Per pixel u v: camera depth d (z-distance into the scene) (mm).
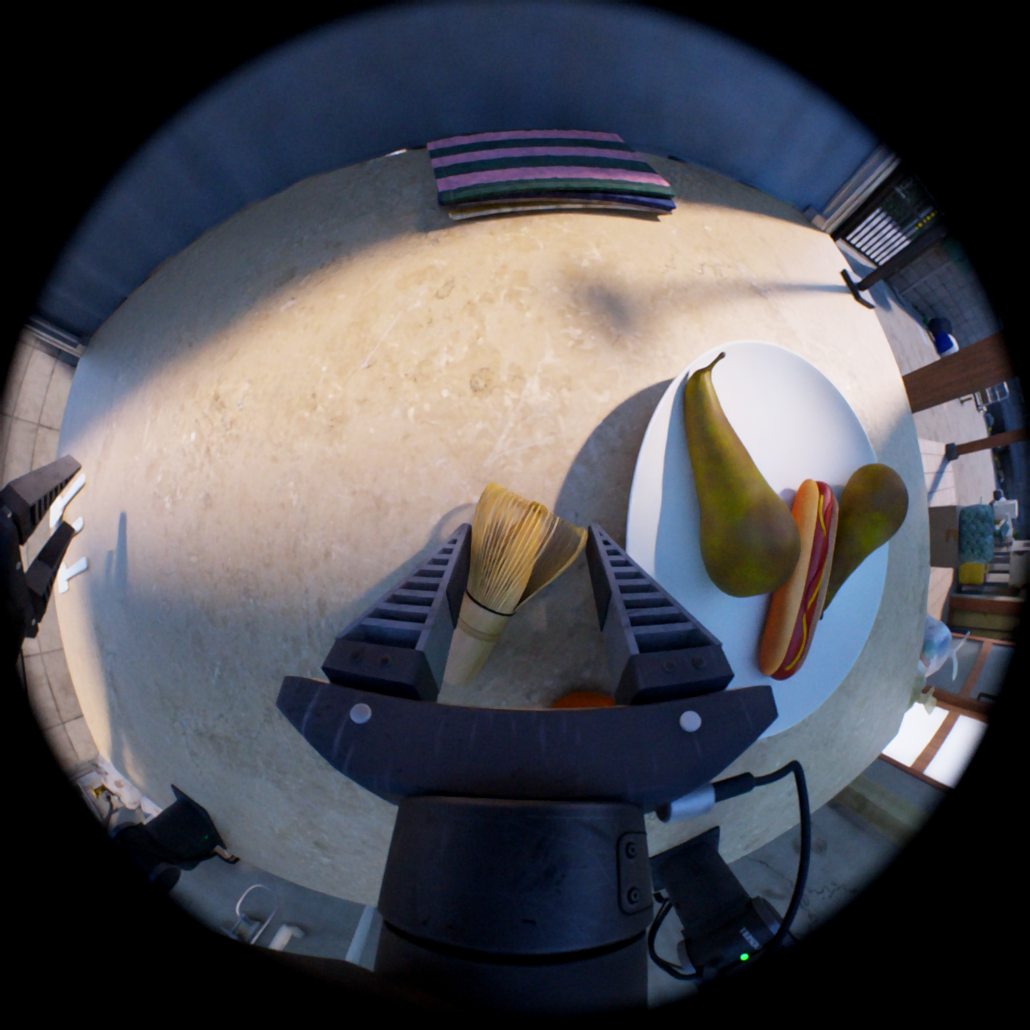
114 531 176
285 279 201
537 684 178
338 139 174
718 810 167
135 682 161
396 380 193
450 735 61
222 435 188
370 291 199
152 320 200
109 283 152
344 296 199
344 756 53
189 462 185
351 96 118
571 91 151
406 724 63
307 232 207
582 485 189
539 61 109
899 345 1085
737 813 166
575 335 198
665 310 202
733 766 172
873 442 200
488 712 67
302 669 175
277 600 179
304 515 184
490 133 188
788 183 197
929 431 1028
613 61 99
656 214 214
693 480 178
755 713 56
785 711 146
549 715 66
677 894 114
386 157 221
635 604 107
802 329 208
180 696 166
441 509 186
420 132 202
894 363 216
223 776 159
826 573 151
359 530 184
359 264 202
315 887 145
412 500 186
